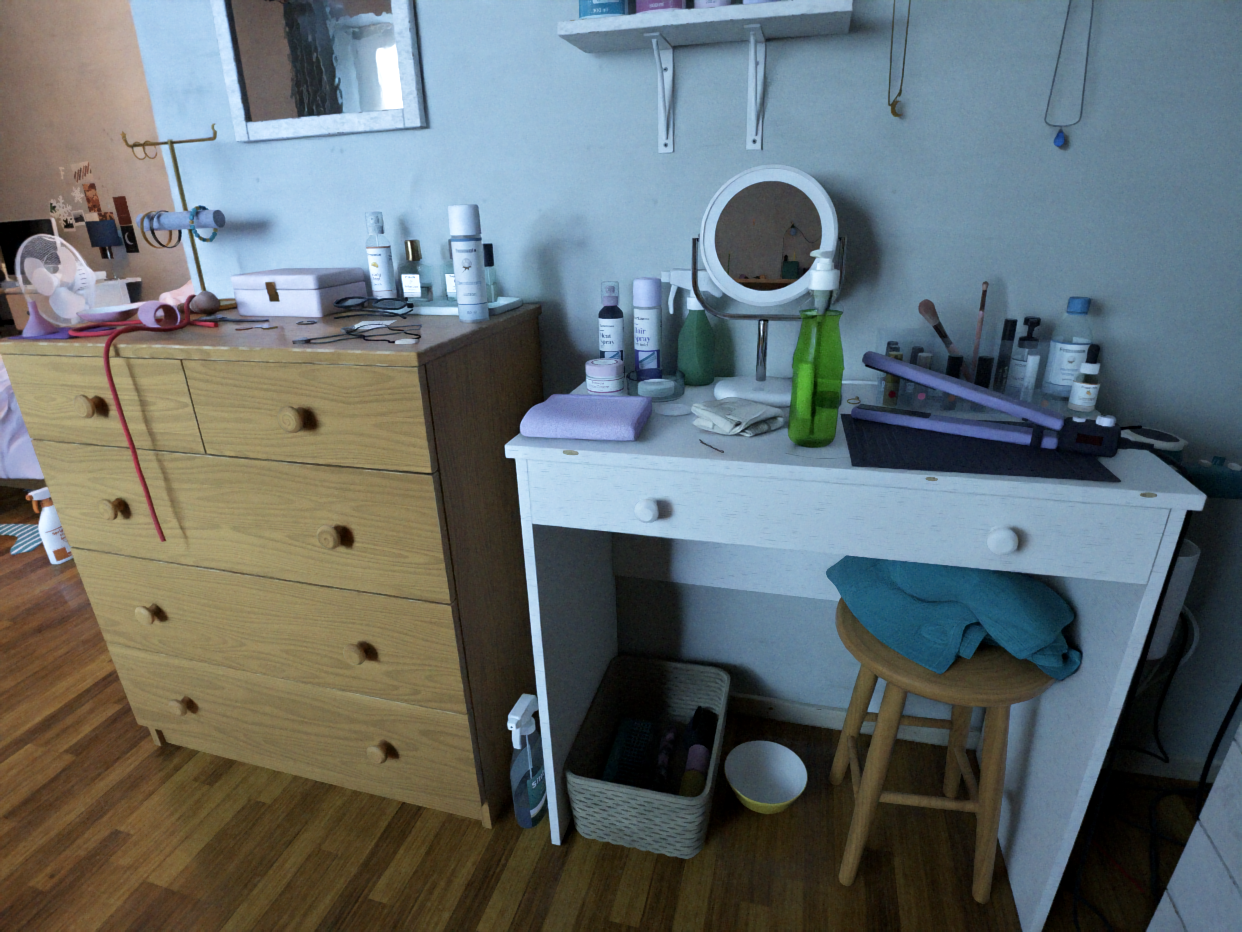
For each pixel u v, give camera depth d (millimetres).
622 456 817
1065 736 894
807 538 802
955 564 765
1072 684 888
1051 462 748
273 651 1121
